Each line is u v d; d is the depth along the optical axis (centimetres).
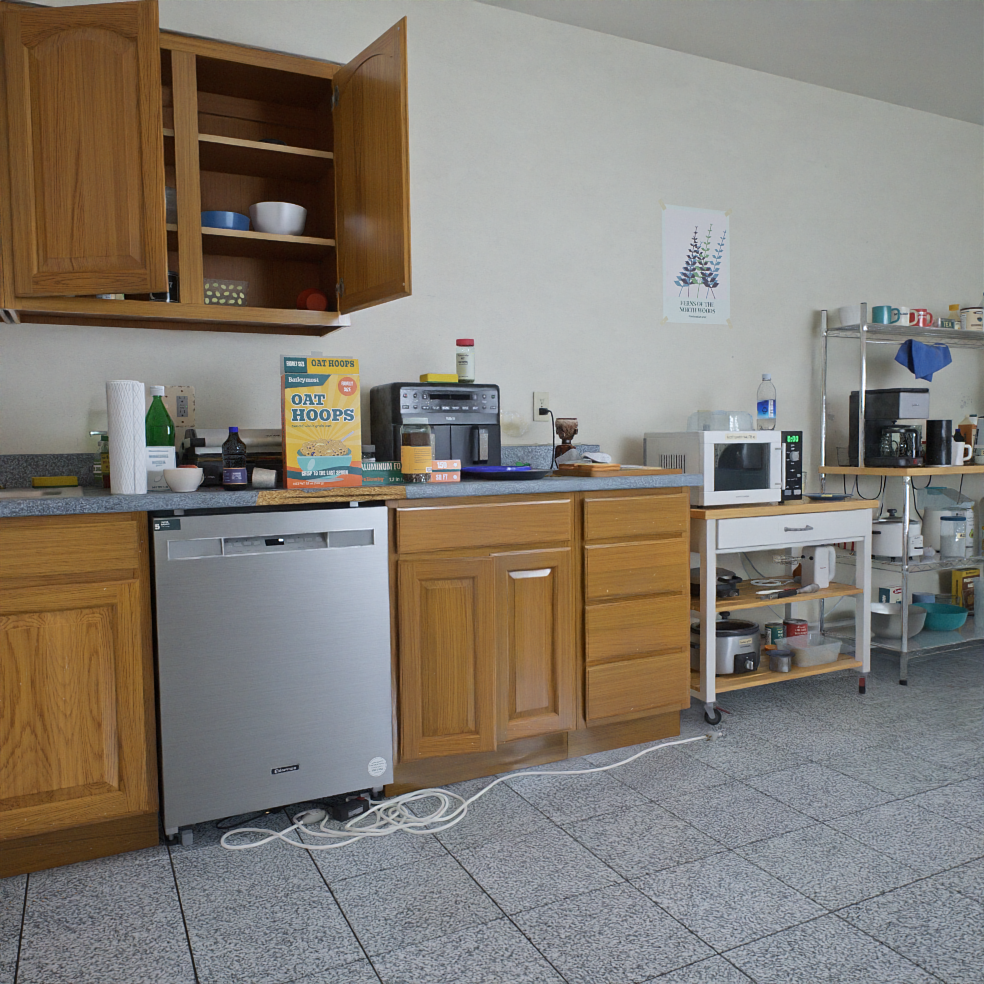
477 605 239.8
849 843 211.9
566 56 318.6
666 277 344.3
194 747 208.8
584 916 181.0
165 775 206.1
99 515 200.9
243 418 271.8
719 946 169.7
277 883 196.4
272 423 276.0
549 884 194.3
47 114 209.9
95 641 200.0
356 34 282.3
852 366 394.9
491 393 277.2
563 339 323.9
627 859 205.4
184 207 232.5
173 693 206.0
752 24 320.4
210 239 244.4
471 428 274.8
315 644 221.3
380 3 285.5
